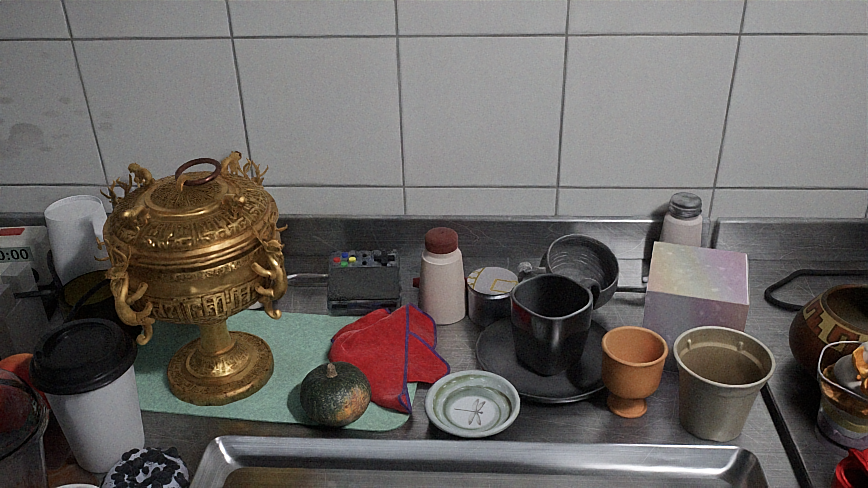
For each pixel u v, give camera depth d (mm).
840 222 1056
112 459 786
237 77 1016
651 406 855
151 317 797
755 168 1039
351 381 822
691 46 964
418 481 770
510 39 972
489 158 1053
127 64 1016
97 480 785
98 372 731
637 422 836
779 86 982
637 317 990
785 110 997
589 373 892
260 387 888
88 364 724
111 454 782
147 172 820
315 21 975
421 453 787
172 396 883
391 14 965
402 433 830
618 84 993
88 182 1105
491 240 1099
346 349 909
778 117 1002
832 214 1066
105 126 1061
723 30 952
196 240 750
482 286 967
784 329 962
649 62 977
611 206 1078
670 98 998
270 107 1034
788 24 944
